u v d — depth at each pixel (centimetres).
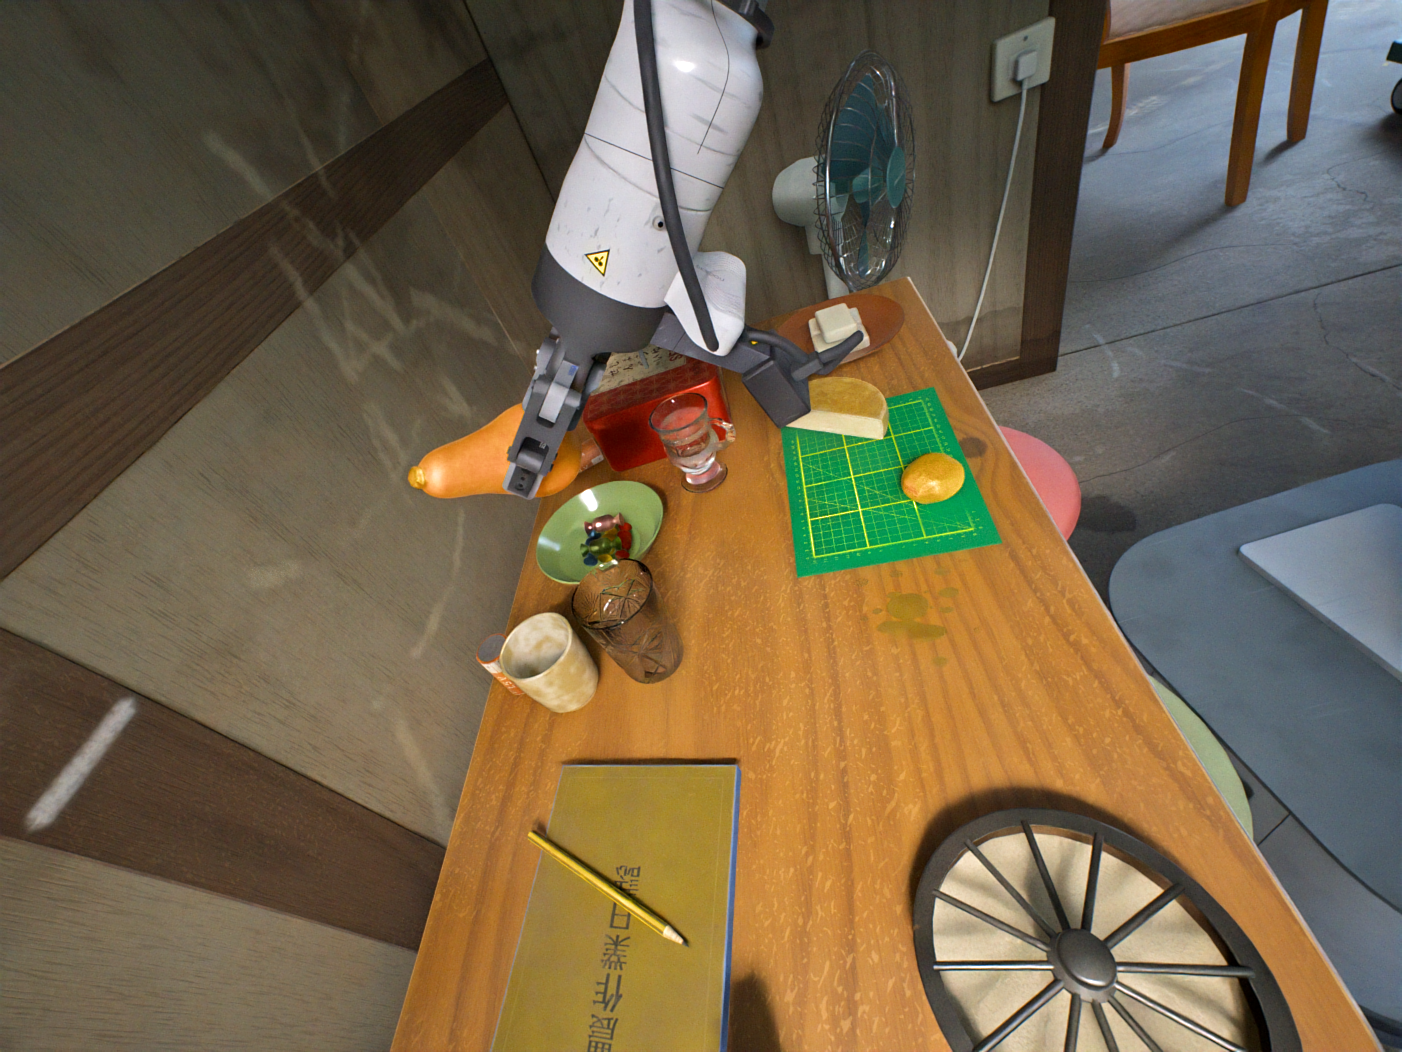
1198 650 64.1
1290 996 29.4
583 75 104.4
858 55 82.7
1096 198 186.3
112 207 38.6
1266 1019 27.3
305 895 40.3
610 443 73.9
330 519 49.1
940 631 47.6
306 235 53.4
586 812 46.3
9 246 33.2
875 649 48.5
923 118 107.0
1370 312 122.7
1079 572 47.0
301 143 55.6
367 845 45.6
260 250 48.3
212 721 37.2
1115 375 134.4
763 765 45.2
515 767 52.7
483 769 53.7
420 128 76.1
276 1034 37.1
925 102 105.3
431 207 74.6
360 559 51.2
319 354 51.8
